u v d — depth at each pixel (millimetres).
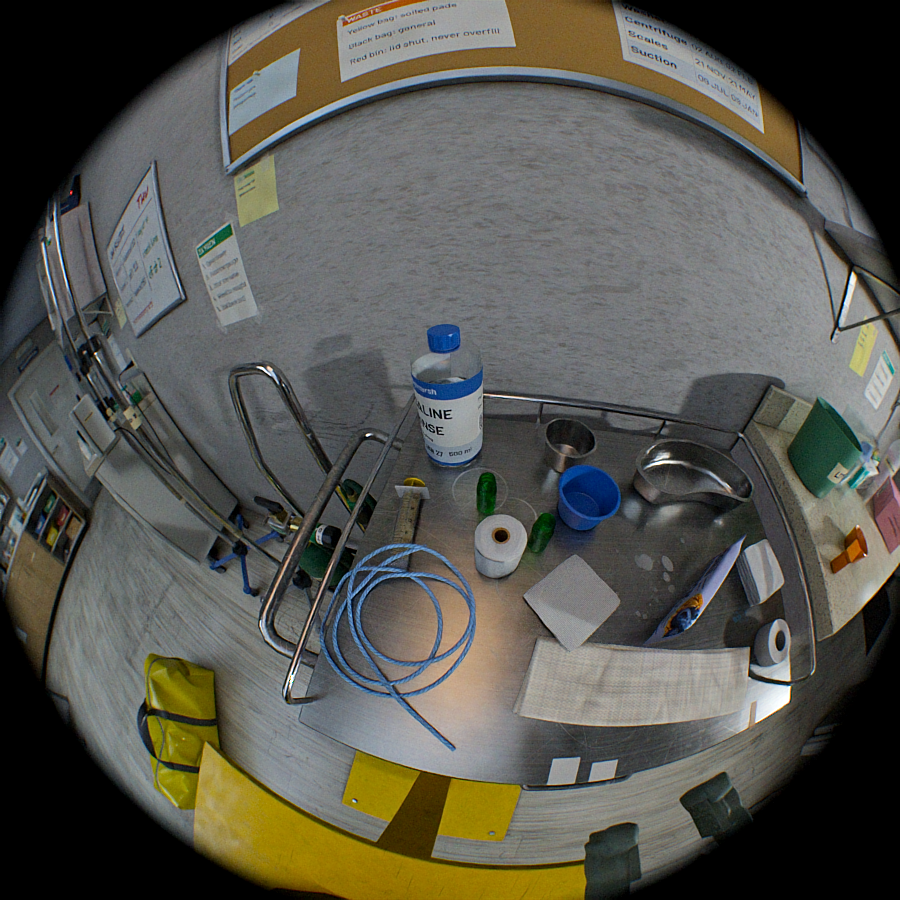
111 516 1197
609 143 129
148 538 1104
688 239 177
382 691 168
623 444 350
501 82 97
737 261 159
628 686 144
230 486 1128
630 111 83
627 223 198
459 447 315
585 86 74
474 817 313
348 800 340
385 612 222
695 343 269
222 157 140
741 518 231
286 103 95
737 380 274
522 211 226
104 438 339
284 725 549
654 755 84
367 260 301
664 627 157
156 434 686
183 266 293
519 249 262
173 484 811
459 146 175
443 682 175
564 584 223
